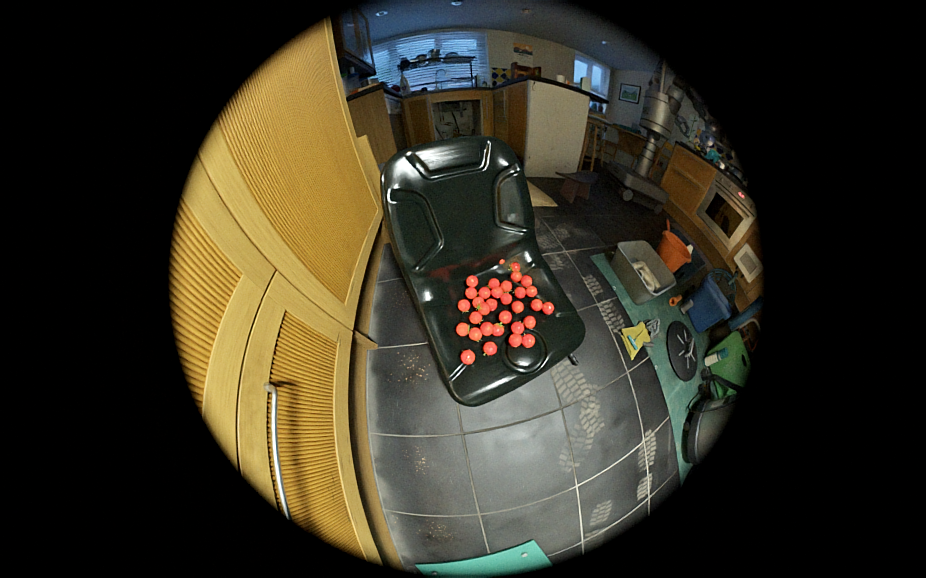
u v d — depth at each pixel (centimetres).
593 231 85.7
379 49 72.1
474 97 127.8
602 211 100.5
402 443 35.1
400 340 56.1
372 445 33.5
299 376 18.7
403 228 39.5
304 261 26.2
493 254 54.0
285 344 18.0
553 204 102.9
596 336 50.7
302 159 22.0
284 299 19.5
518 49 91.7
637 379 37.3
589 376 42.9
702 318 33.5
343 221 42.4
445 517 18.5
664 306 51.2
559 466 26.9
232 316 8.5
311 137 22.7
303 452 10.8
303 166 22.9
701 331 33.7
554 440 32.8
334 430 20.5
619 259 61.2
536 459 30.0
